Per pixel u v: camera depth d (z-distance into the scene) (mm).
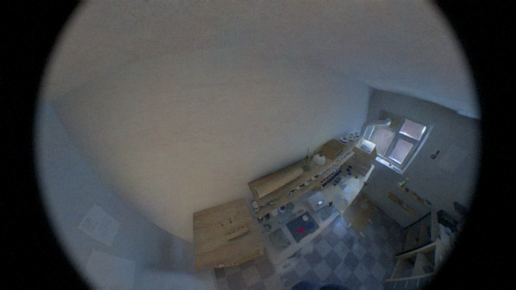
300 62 475
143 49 157
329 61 439
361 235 1053
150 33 116
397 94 921
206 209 643
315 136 838
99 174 231
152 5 58
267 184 607
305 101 613
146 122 302
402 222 823
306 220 949
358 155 1411
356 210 1492
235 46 313
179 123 372
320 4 95
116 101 209
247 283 770
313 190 1284
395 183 1096
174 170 442
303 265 928
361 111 1225
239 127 504
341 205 1023
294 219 986
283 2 106
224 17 143
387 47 137
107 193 255
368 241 919
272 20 164
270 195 614
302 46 305
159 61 241
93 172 207
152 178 398
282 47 335
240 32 216
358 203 1610
